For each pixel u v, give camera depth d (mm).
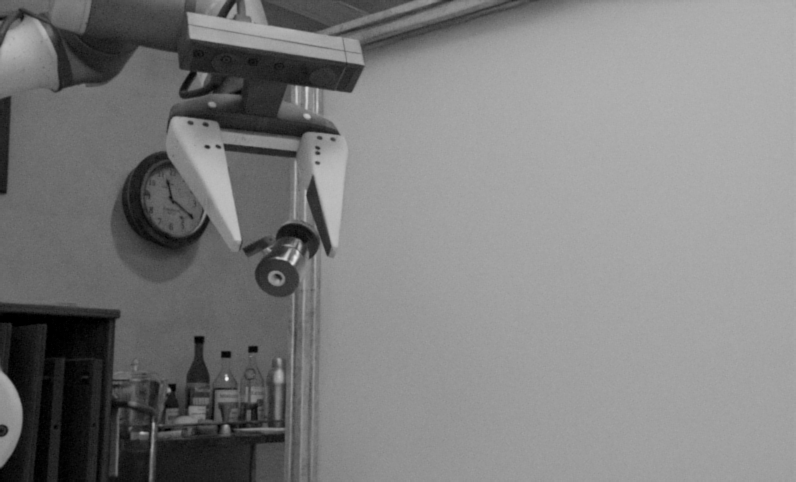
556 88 1078
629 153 1014
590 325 1023
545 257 1065
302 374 1238
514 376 1075
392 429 1175
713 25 973
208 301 3435
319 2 3906
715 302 943
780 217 914
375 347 1205
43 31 835
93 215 3130
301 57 690
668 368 966
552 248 1060
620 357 998
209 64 680
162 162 3220
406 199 1197
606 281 1016
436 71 1187
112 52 820
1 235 2906
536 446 1049
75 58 847
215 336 3445
